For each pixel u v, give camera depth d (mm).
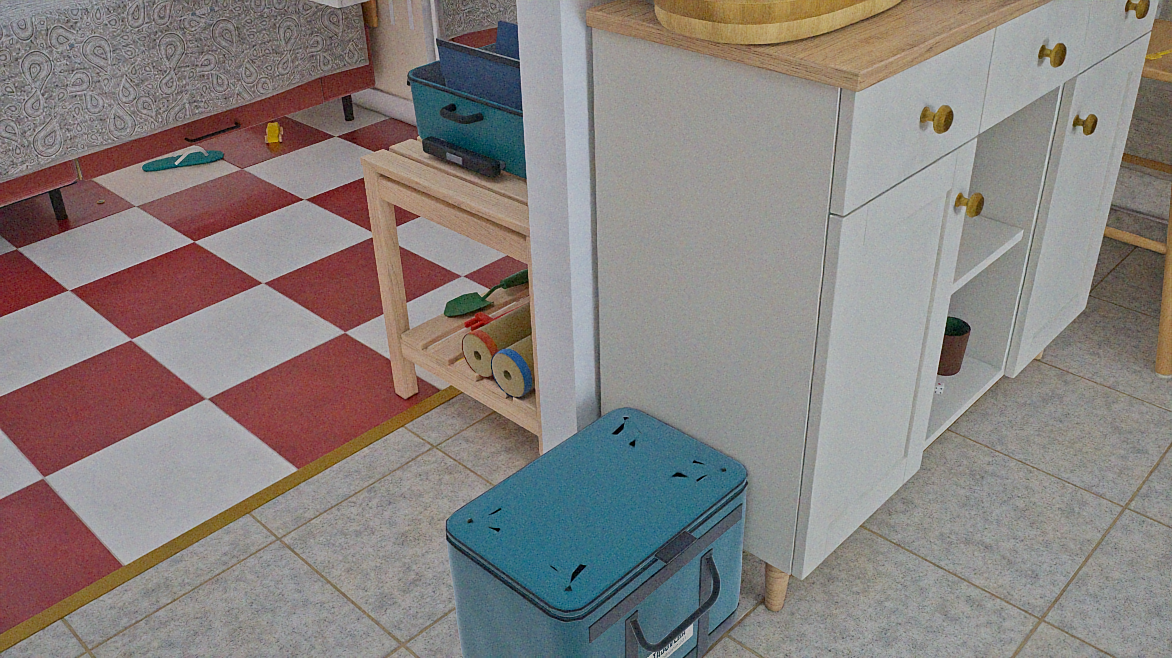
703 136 1266
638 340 1503
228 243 2688
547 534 1325
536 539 1318
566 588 1246
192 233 2745
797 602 1593
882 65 1096
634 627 1308
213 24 2856
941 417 1750
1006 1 1296
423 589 1638
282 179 3031
